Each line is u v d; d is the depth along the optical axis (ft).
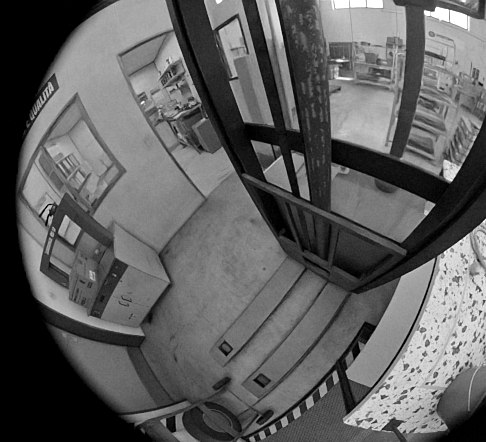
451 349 0.627
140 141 3.131
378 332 2.165
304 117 0.894
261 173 2.138
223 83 1.143
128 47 1.180
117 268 2.117
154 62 6.437
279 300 3.345
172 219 5.112
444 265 1.325
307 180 1.696
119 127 2.332
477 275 1.032
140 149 3.229
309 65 0.614
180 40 0.637
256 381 2.043
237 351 2.541
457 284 1.110
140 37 1.266
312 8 0.366
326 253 2.798
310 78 0.672
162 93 8.809
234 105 1.363
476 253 1.193
